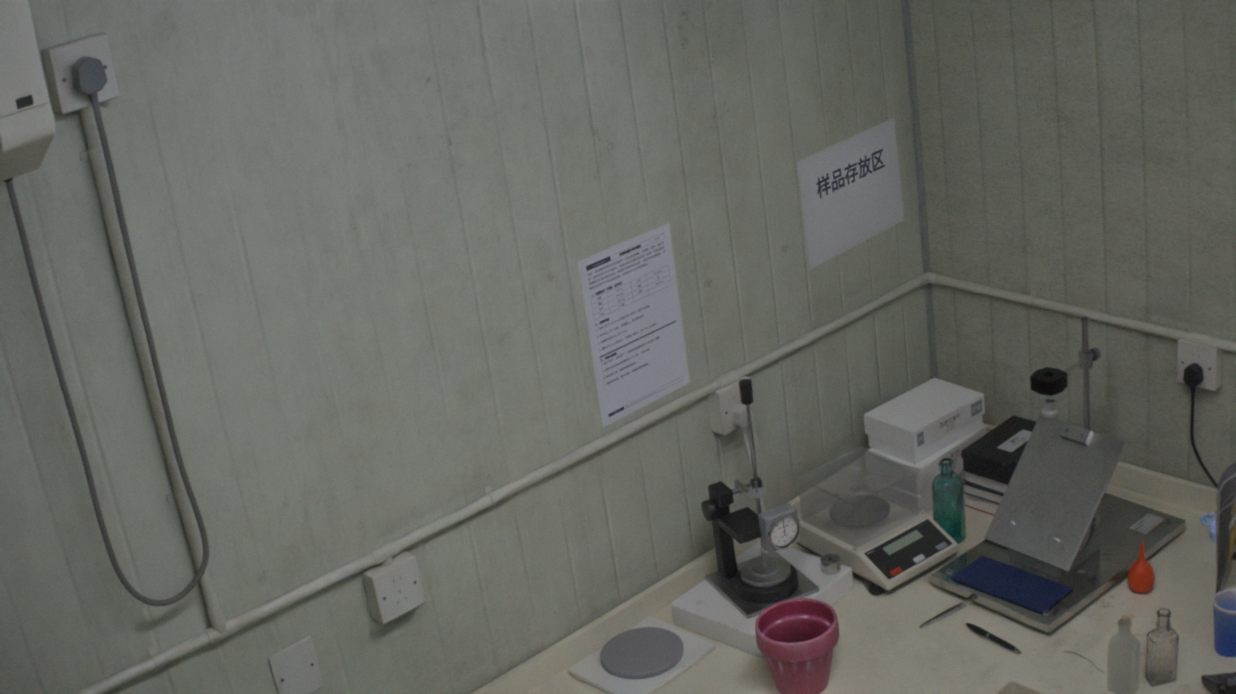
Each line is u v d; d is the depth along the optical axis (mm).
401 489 2385
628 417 2691
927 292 3222
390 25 2219
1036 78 2826
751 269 2838
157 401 2049
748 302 2848
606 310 2609
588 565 2690
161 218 2027
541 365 2535
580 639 2686
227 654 2216
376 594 2345
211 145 2059
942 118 3037
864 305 3065
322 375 2249
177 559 2133
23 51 1655
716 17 2663
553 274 2517
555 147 2472
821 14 2847
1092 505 2615
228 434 2157
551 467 2565
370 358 2302
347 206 2227
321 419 2261
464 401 2439
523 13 2379
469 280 2403
